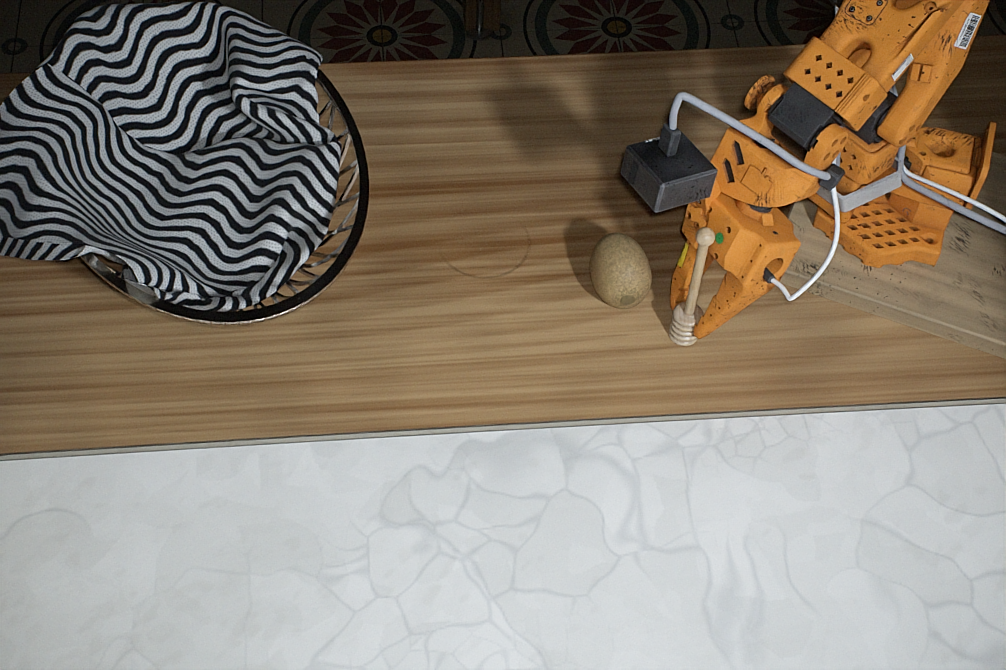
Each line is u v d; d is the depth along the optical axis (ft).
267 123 3.321
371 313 3.257
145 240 3.224
